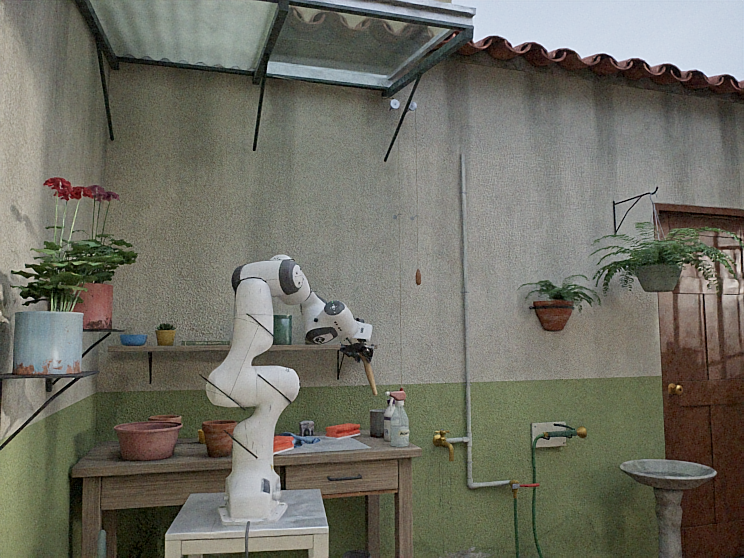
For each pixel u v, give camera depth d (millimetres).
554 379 3057
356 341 2144
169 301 2564
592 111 3292
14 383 1330
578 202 3205
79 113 1969
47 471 1640
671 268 2831
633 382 3193
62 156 1746
